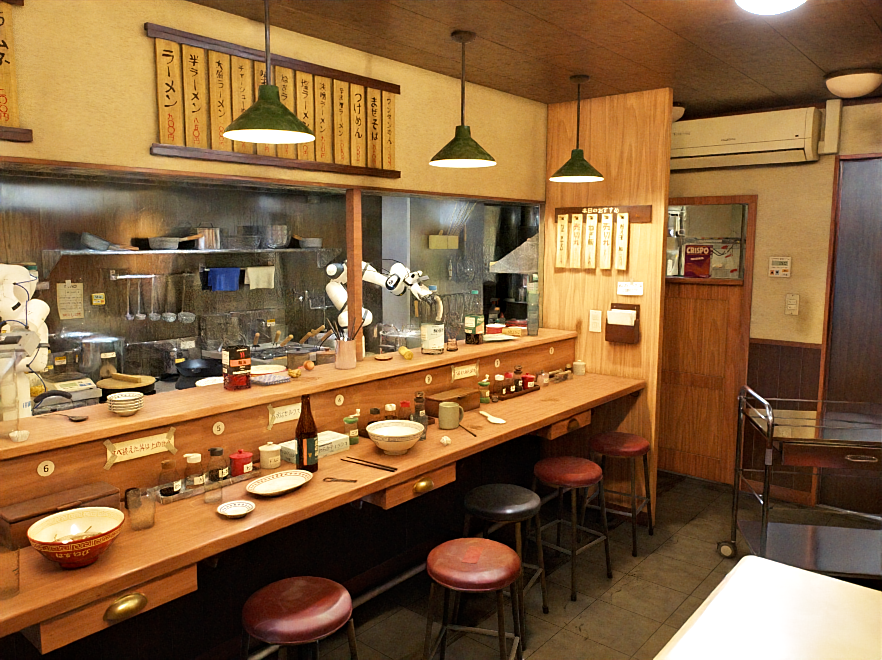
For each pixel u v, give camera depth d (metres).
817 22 2.454
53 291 4.062
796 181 4.000
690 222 5.473
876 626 0.500
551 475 3.059
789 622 0.505
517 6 2.296
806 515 3.969
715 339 4.421
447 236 5.657
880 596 0.543
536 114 3.889
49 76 1.960
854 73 3.115
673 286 4.557
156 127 2.211
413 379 2.926
